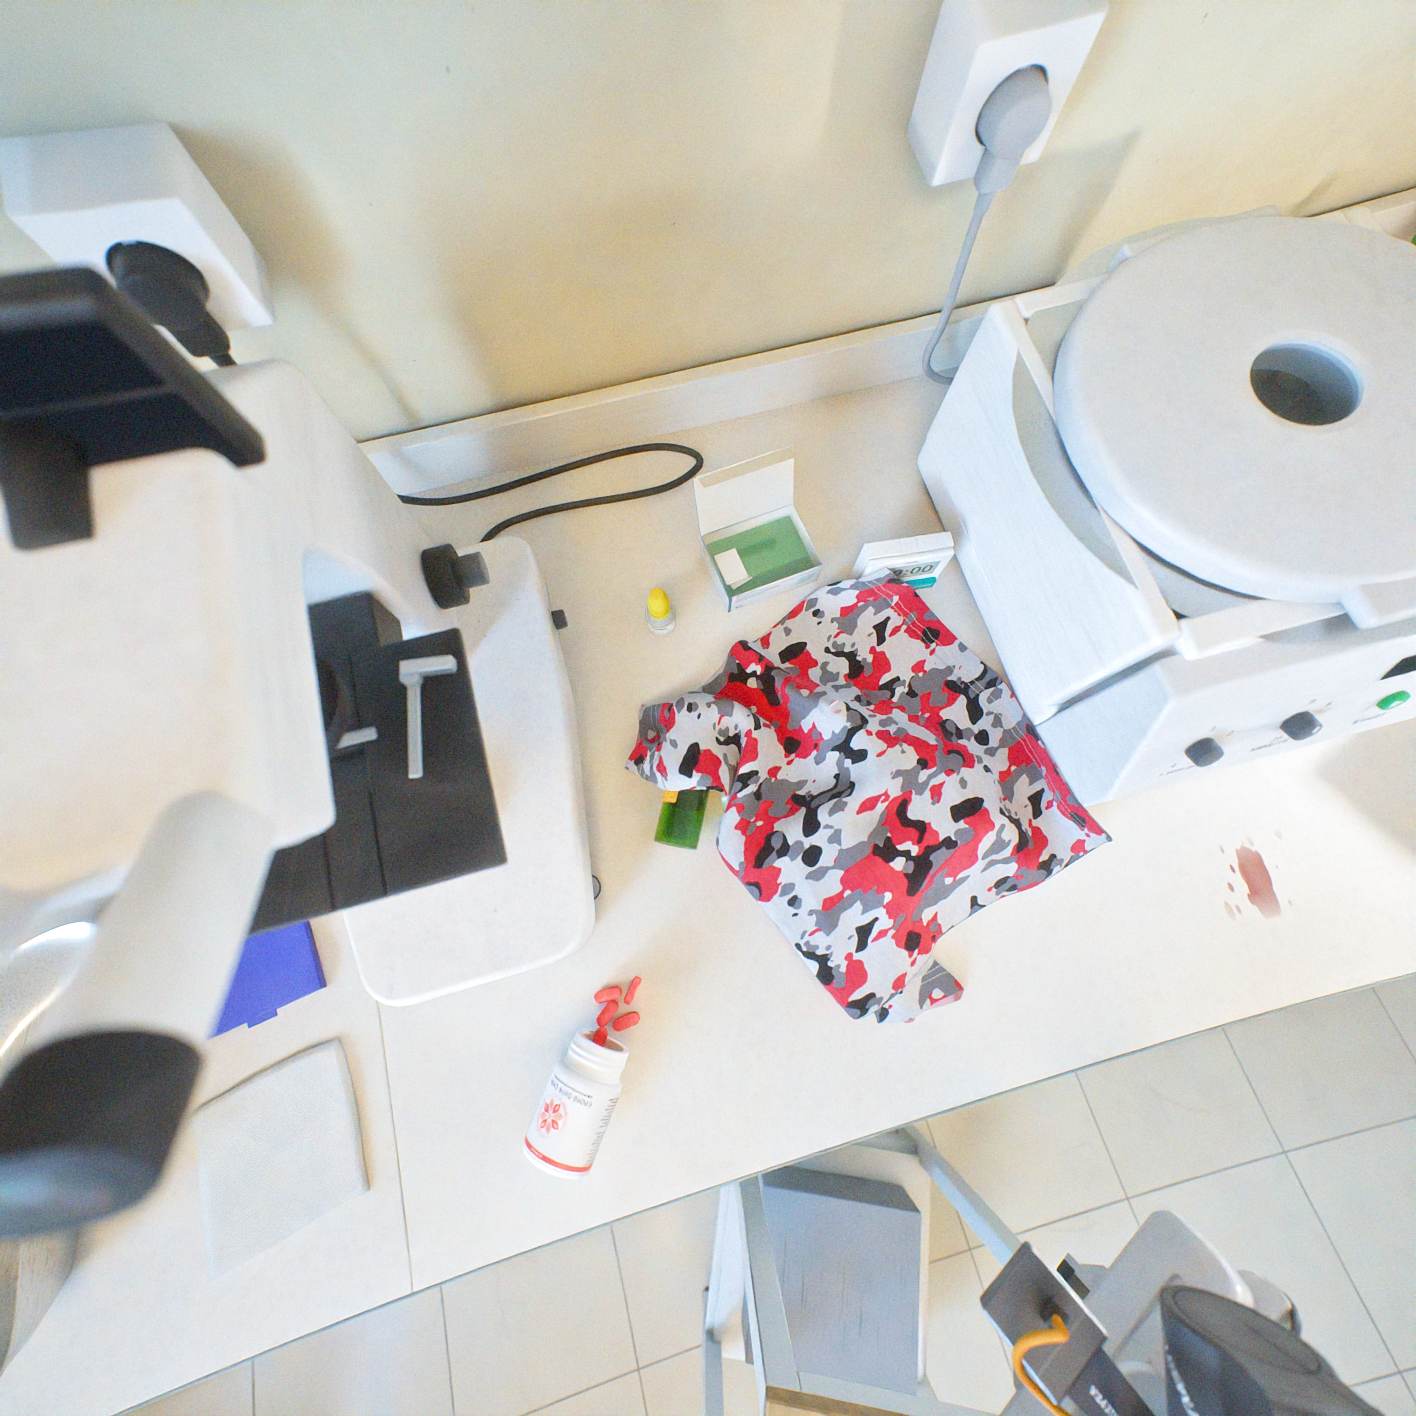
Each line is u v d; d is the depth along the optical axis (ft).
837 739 1.713
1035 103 1.282
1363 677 1.388
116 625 0.665
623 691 1.867
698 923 1.705
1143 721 1.364
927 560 1.779
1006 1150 4.179
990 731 1.837
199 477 0.713
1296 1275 4.047
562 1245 4.028
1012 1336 1.194
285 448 0.999
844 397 2.136
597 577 1.959
